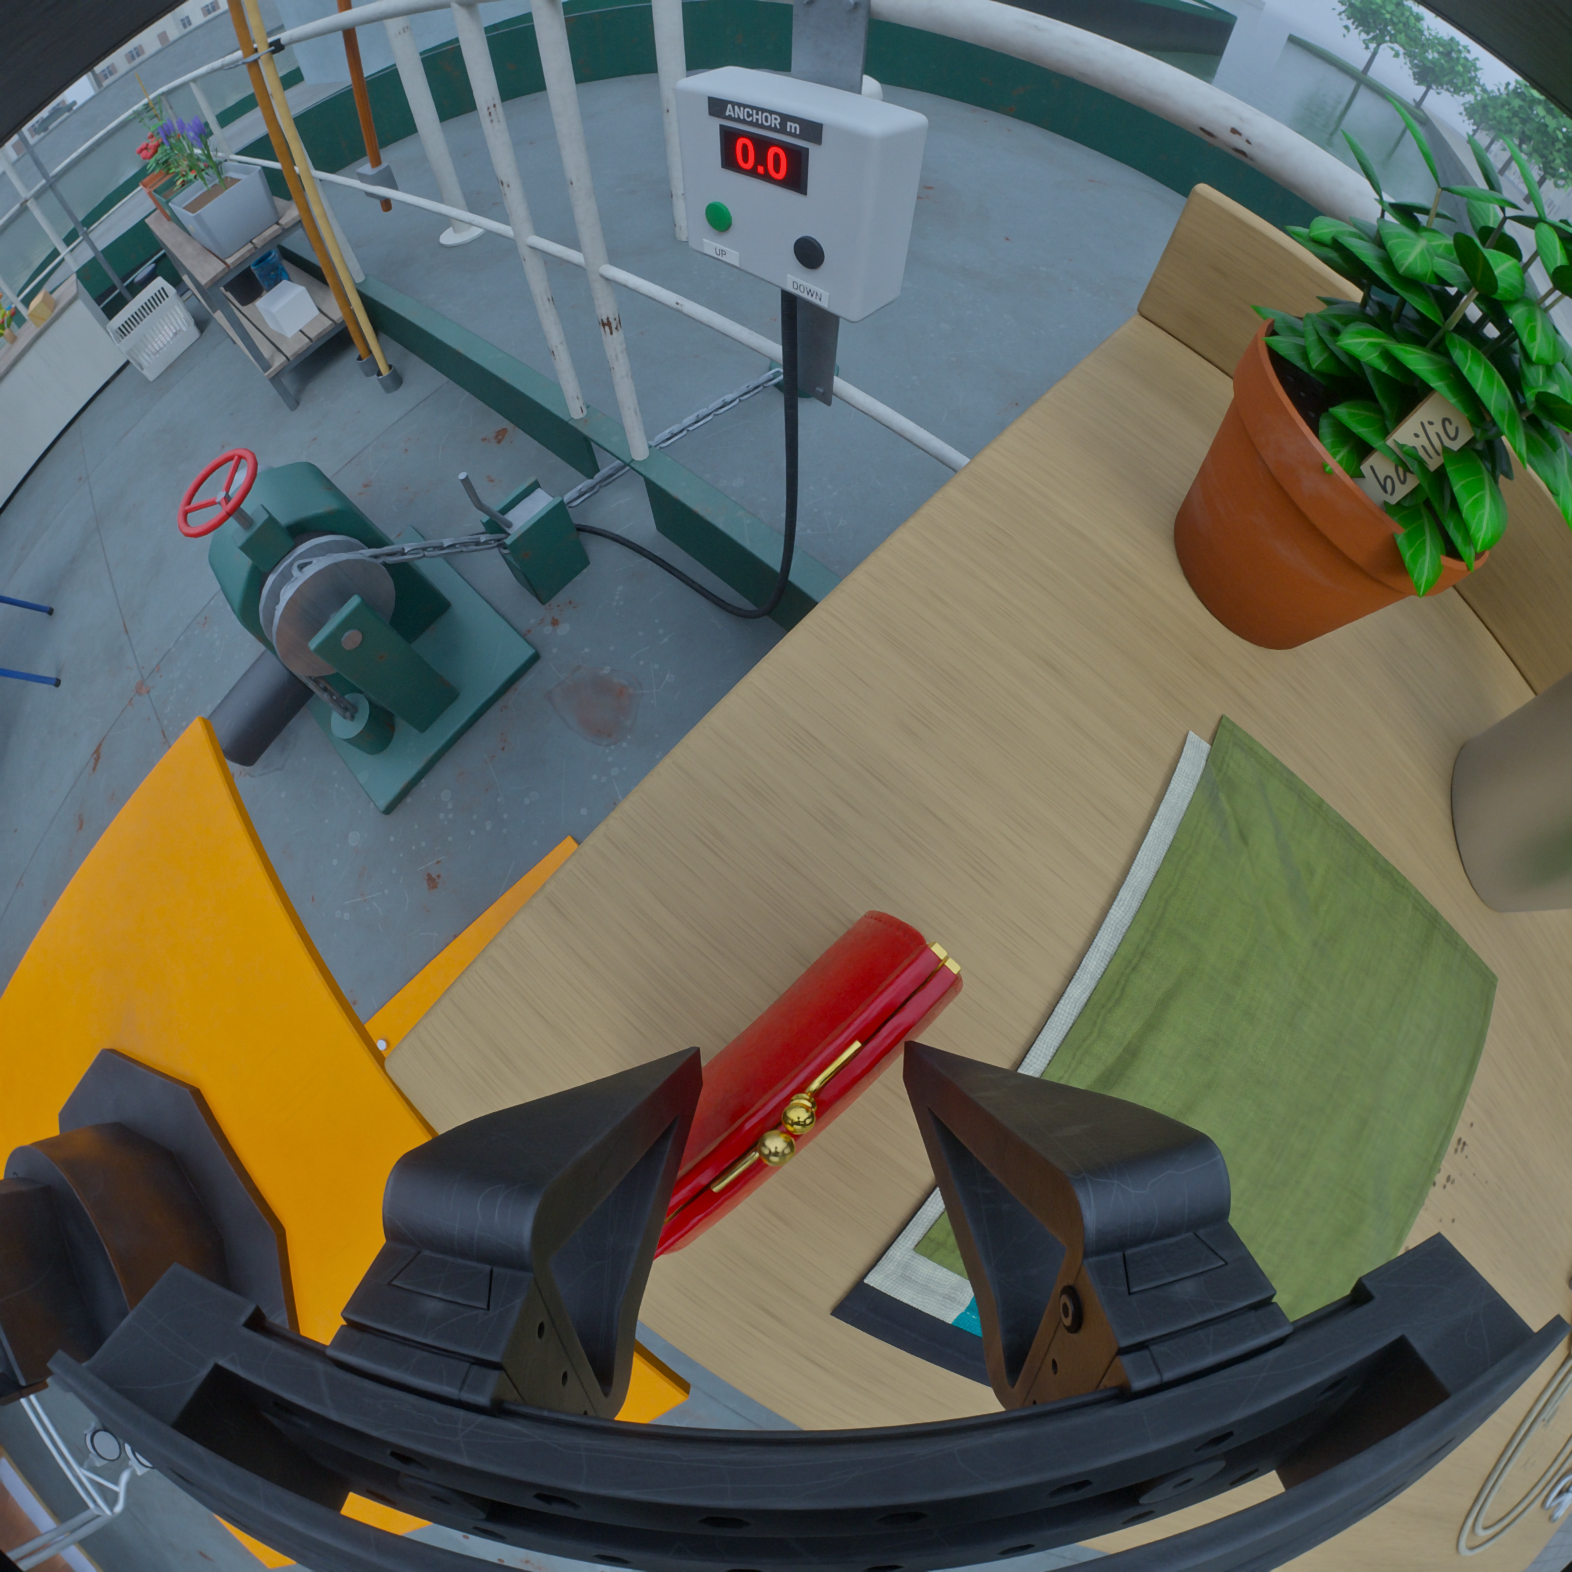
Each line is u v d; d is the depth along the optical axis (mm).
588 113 1984
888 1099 174
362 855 1010
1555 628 194
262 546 661
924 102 2063
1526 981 178
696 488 993
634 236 1569
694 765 203
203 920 247
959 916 191
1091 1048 174
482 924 973
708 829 197
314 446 1307
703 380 1352
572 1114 83
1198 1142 59
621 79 2168
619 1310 73
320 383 1388
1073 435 252
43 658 1121
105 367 1442
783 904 191
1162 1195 54
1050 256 1602
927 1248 156
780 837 197
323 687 872
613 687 1115
